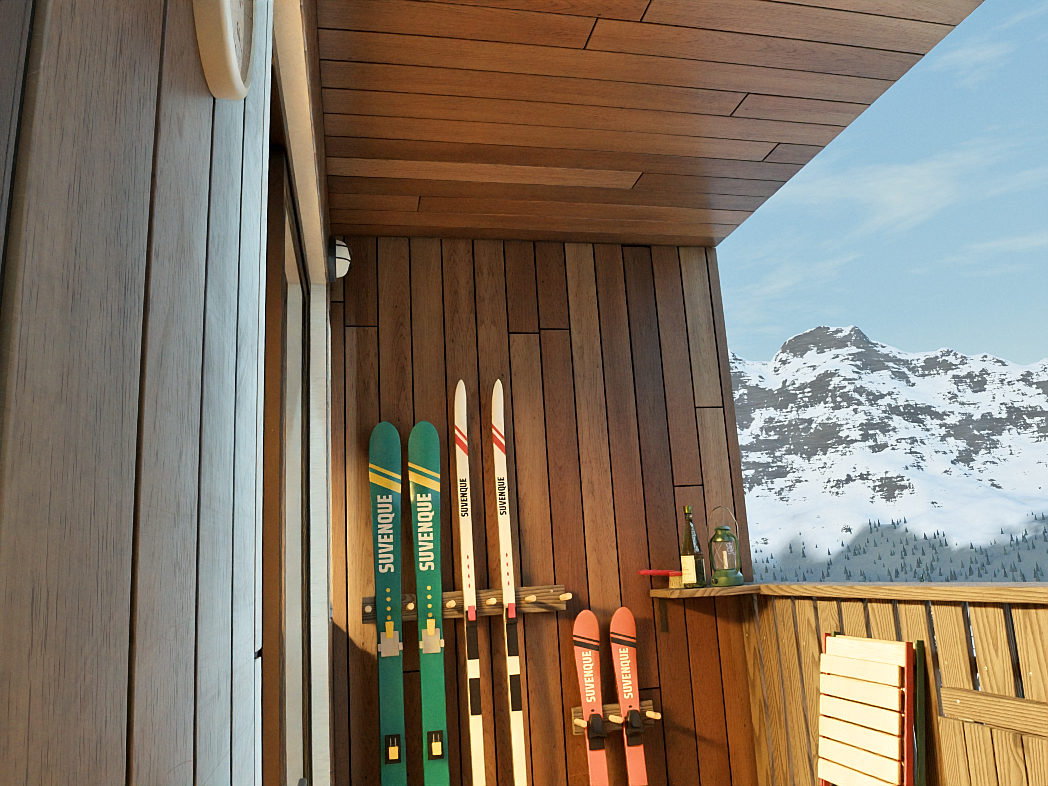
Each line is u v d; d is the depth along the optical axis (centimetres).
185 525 38.6
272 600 150.5
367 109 221.5
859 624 229.6
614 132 241.4
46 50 20.9
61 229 22.2
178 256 37.6
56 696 21.3
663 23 192.4
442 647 269.0
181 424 38.0
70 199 22.9
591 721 271.5
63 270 22.4
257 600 66.3
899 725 197.3
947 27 198.1
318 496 246.0
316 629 237.2
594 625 284.1
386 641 265.1
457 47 197.2
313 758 229.0
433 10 183.3
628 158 257.6
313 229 220.1
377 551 274.0
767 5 187.5
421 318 302.3
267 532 153.0
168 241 35.5
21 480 19.4
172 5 35.9
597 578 294.2
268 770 143.7
